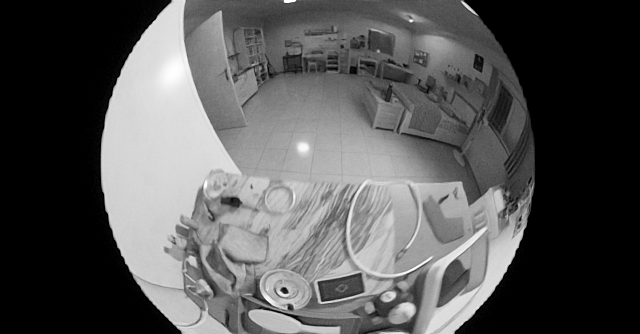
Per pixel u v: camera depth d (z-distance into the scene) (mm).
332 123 1891
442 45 1034
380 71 3696
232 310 87
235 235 204
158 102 93
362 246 210
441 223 202
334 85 2943
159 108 103
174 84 126
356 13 1996
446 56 1141
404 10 778
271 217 252
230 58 1917
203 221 224
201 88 1243
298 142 1660
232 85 1339
